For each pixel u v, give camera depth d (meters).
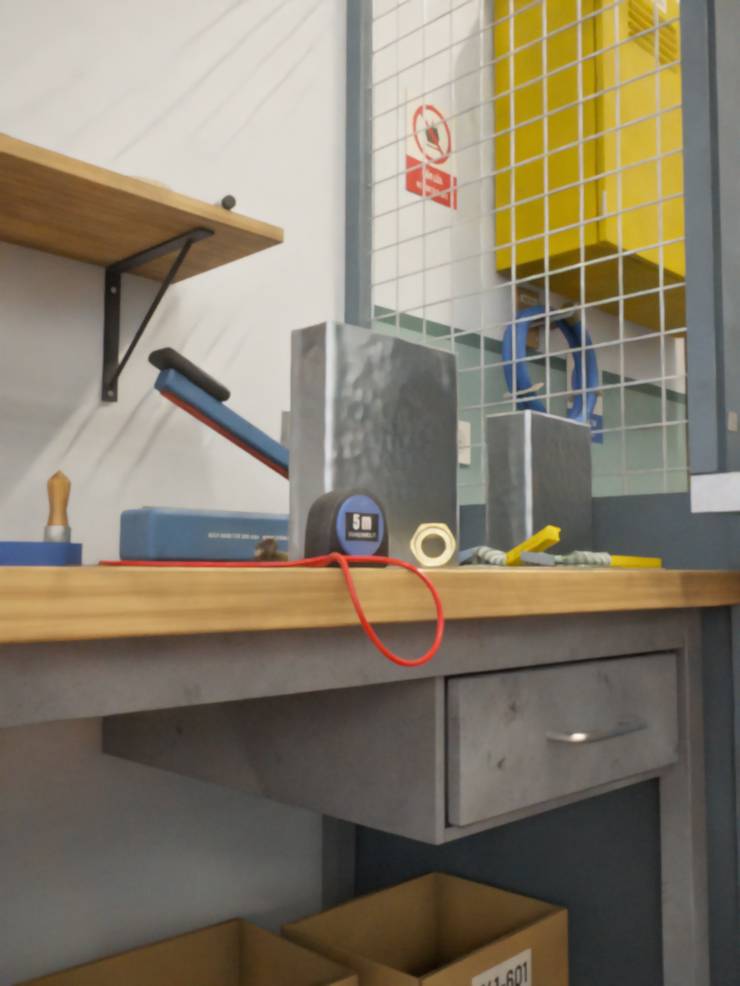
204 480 1.421
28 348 1.234
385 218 1.739
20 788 1.195
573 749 0.922
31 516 1.225
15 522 1.209
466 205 1.914
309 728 0.917
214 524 1.210
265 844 1.466
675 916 1.082
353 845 1.503
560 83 1.867
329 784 0.892
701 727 1.107
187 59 1.440
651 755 1.029
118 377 1.303
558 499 1.147
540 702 0.887
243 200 1.503
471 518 1.441
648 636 1.038
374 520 0.794
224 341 1.461
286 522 1.297
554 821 1.305
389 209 1.748
